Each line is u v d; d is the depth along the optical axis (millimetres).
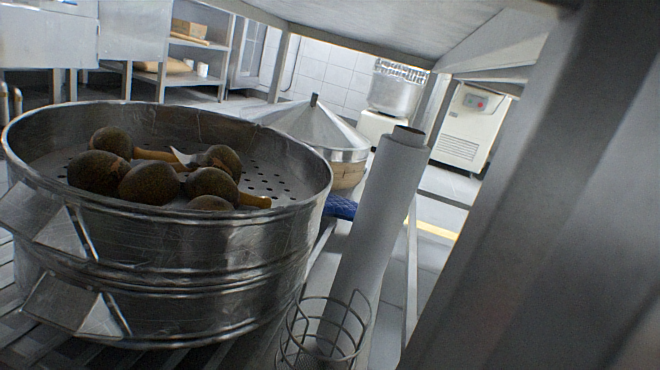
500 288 161
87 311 403
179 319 450
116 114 727
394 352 928
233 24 2978
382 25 733
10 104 1841
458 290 167
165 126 816
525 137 142
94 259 397
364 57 3556
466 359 177
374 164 472
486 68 644
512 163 147
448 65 733
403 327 733
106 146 560
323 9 743
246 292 488
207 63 3297
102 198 367
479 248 158
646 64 122
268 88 3910
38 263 421
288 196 708
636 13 118
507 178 148
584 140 134
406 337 683
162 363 498
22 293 471
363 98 3682
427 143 1556
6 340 424
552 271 91
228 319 490
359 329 559
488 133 2874
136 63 2441
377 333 979
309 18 1073
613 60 124
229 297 472
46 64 1454
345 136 1205
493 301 164
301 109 1225
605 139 132
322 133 1151
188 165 624
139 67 2443
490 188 166
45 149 595
